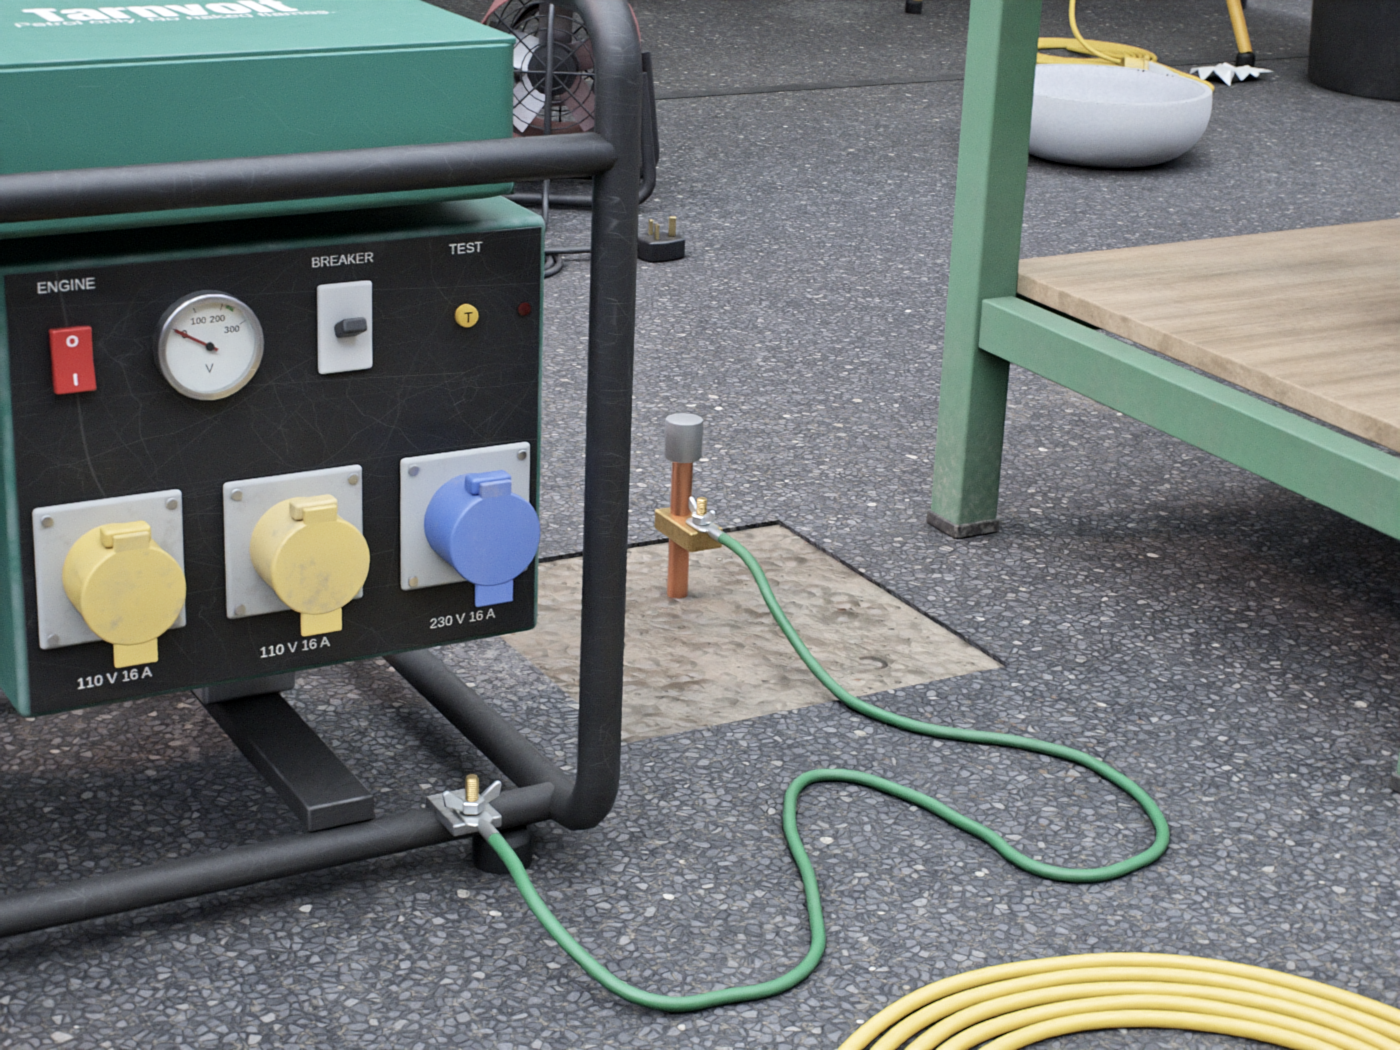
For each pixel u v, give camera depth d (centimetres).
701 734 162.6
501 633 140.9
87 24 126.1
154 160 120.1
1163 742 164.3
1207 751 163.2
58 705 128.5
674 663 174.2
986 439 197.0
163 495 127.1
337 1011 129.2
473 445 135.7
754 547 196.3
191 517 128.8
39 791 151.2
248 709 149.4
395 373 131.9
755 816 151.9
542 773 146.5
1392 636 183.2
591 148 126.4
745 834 149.6
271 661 133.9
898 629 181.7
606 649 136.8
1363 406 163.3
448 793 139.1
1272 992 133.4
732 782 156.1
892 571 191.5
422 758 157.6
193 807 150.0
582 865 145.1
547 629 179.1
